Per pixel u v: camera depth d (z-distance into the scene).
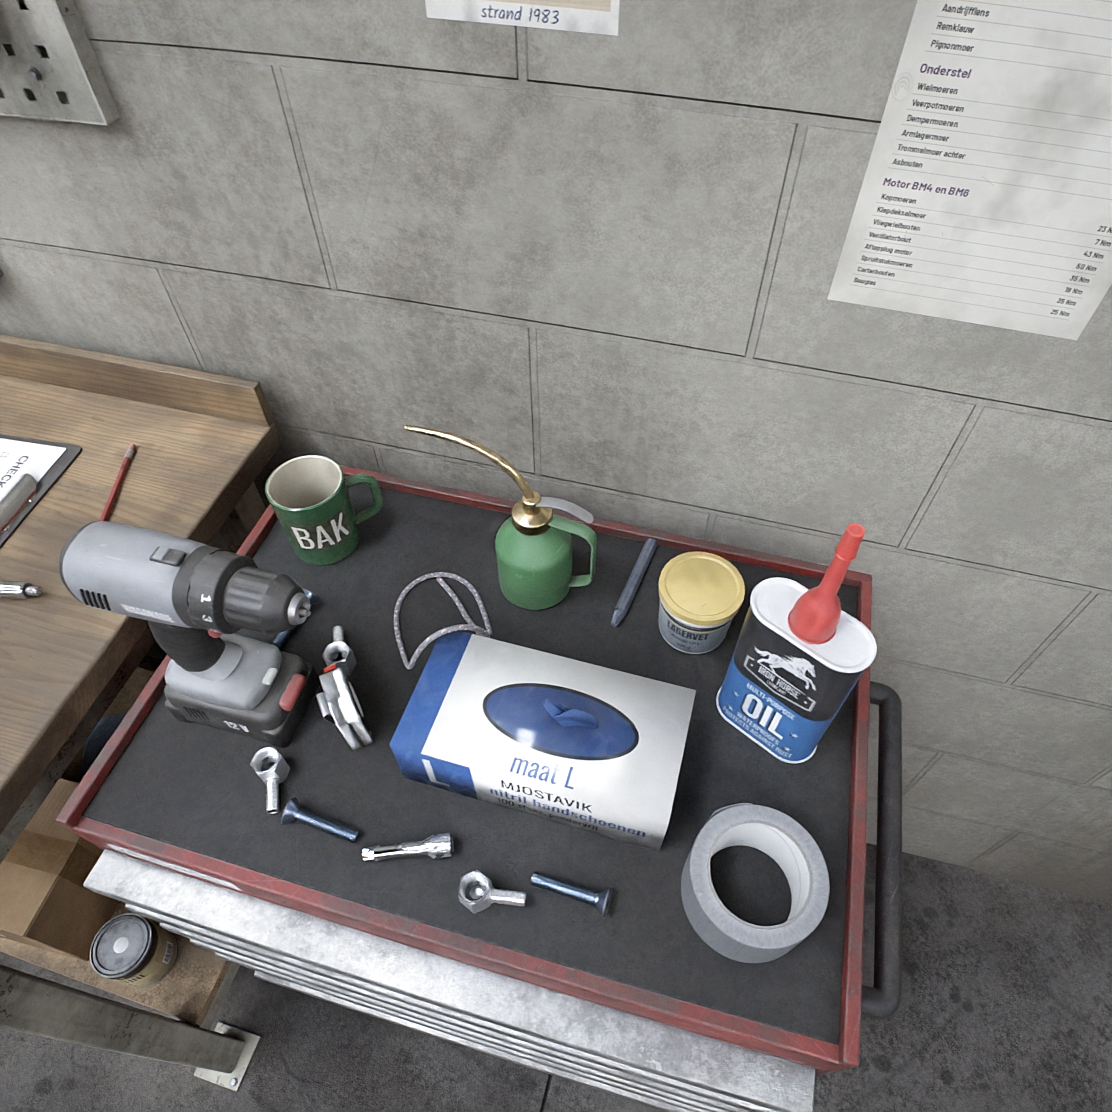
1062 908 1.417
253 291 0.801
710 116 0.553
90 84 0.640
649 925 0.585
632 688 0.636
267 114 0.641
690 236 0.630
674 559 0.723
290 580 0.537
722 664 0.732
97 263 0.827
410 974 0.609
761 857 0.618
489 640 0.664
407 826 0.631
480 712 0.620
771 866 0.613
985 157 0.525
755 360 0.706
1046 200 0.536
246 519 0.963
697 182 0.593
